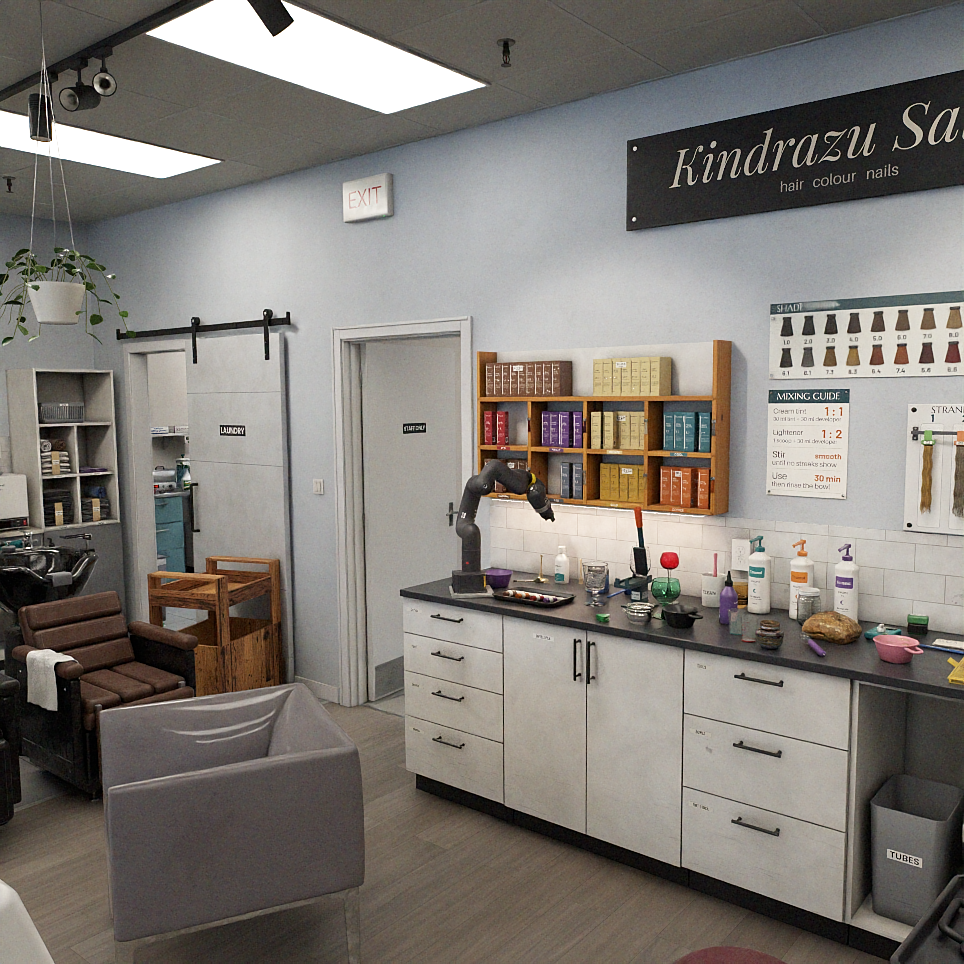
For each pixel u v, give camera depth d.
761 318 3.429
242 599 4.971
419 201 4.467
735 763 2.982
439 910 3.077
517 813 3.677
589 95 3.790
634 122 3.694
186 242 5.737
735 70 3.411
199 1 2.822
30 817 3.789
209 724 3.018
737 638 3.058
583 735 3.360
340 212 4.828
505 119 4.098
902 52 3.046
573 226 3.919
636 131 3.692
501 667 3.583
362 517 5.087
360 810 2.655
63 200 5.710
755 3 2.918
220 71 3.484
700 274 3.569
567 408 4.010
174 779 2.436
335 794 2.618
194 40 3.156
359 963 2.718
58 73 3.434
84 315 6.511
